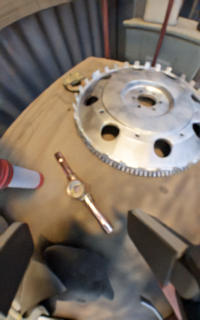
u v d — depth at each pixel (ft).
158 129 0.446
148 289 0.335
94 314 0.311
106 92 0.544
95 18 0.849
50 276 0.241
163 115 0.470
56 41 0.808
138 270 0.374
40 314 0.313
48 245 0.446
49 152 0.595
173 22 0.634
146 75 0.566
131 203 0.470
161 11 0.575
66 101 0.703
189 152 0.430
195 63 0.817
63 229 0.466
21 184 0.405
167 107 0.517
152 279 0.350
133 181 0.498
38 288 0.208
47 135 0.632
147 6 0.582
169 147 0.525
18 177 0.374
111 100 0.524
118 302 0.327
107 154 0.441
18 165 0.597
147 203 0.463
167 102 0.527
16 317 0.270
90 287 0.244
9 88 0.800
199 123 0.445
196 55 0.738
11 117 1.000
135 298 0.326
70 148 0.585
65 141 0.602
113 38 1.314
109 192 0.496
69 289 0.235
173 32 0.659
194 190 0.448
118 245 0.422
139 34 0.872
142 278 0.359
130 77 0.572
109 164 0.505
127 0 0.711
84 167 0.545
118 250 0.415
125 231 0.437
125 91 0.570
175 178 0.478
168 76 0.603
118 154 0.473
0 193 0.558
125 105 0.508
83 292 0.230
